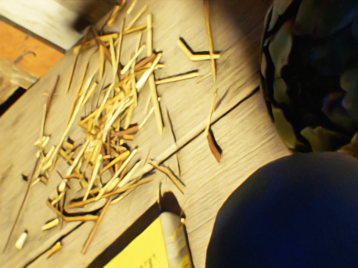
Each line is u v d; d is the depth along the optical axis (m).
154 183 0.467
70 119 0.573
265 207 0.104
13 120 0.658
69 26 0.622
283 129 0.264
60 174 0.550
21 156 0.619
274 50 0.260
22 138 0.630
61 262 0.511
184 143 0.465
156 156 0.476
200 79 0.467
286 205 0.103
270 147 0.402
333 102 0.242
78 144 0.556
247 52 0.448
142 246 0.425
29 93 0.654
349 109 0.238
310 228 0.100
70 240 0.513
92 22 0.627
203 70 0.474
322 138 0.248
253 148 0.411
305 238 0.099
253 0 0.464
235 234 0.106
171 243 0.410
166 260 0.404
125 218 0.475
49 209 0.551
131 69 0.533
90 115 0.550
